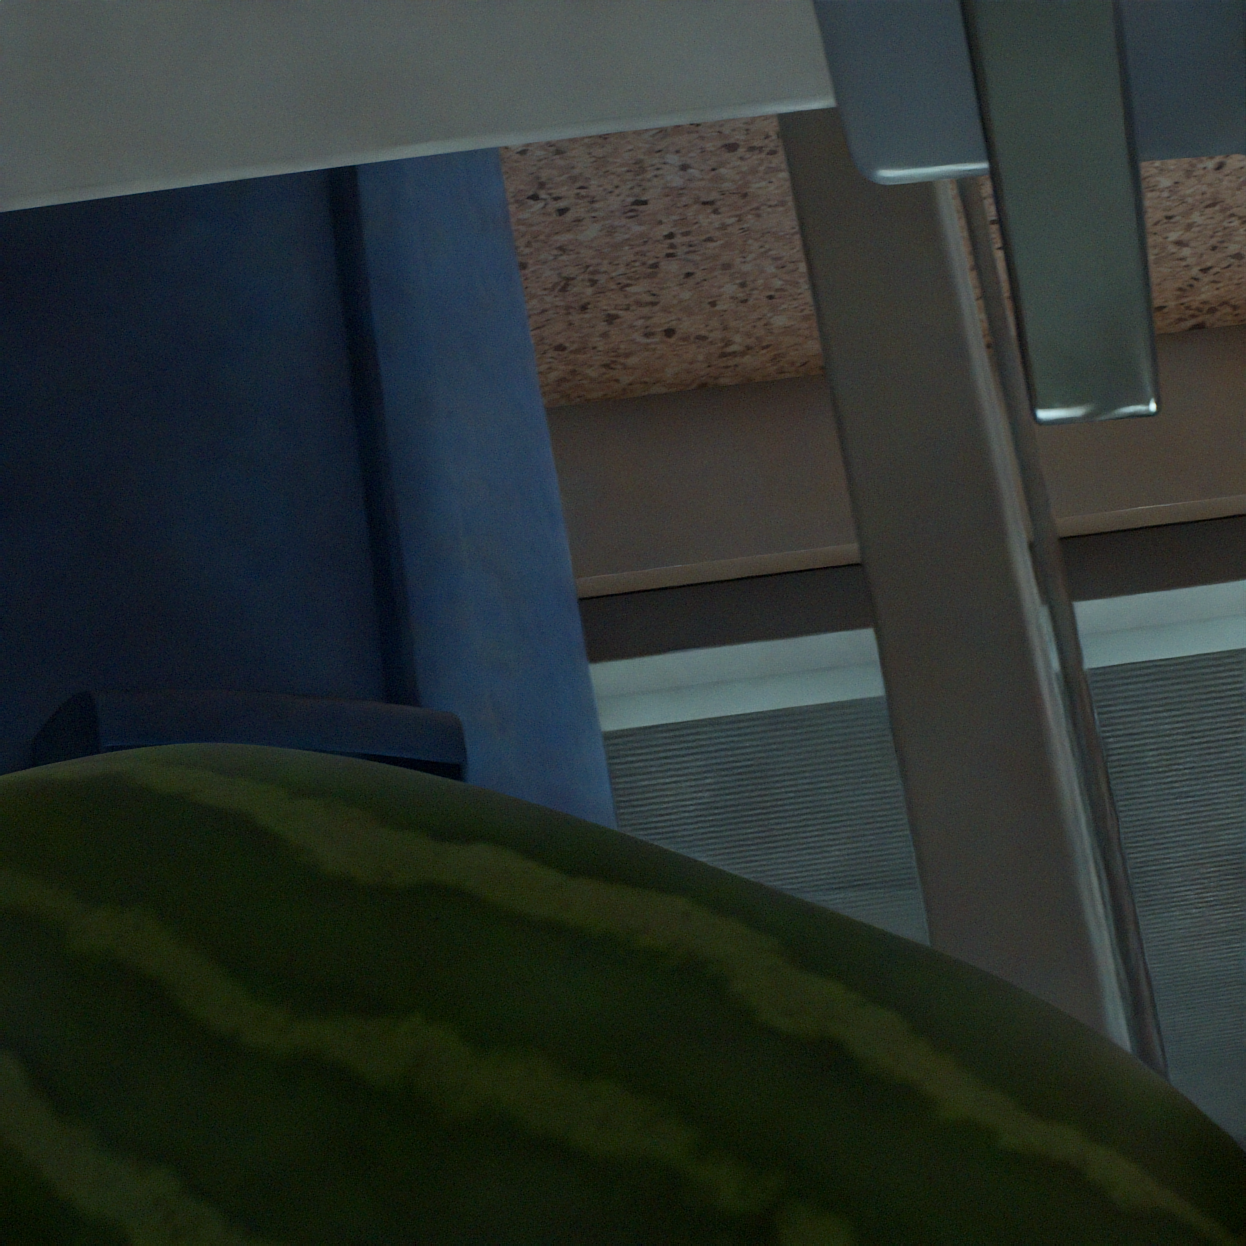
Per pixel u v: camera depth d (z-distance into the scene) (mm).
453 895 97
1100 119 278
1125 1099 96
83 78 499
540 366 2024
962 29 320
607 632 2026
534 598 1397
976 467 1072
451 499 1337
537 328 1985
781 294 1986
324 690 1262
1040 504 1084
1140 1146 94
